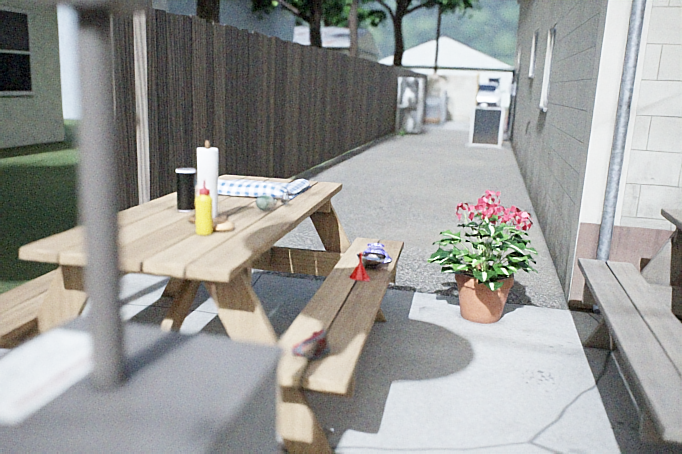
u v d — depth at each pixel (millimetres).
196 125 5536
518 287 4273
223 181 3157
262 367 1121
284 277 4264
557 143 5406
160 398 998
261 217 2667
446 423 2503
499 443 2378
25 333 2387
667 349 2255
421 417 2540
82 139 928
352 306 2551
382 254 3130
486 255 3596
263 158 7301
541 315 3755
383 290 2771
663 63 3540
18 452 841
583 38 4429
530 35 11149
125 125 4451
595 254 3831
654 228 3735
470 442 2376
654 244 3737
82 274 2234
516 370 3004
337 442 2338
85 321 1292
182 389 1030
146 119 4094
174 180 5235
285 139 8038
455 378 2894
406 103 17235
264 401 1141
